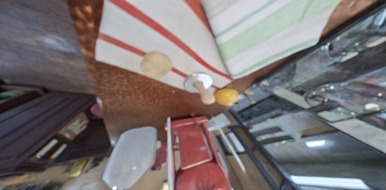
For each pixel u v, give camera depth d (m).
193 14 0.093
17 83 0.842
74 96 1.016
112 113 0.219
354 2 0.122
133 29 0.092
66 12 0.557
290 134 2.561
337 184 1.247
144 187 1.346
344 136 1.644
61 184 1.065
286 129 2.657
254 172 1.211
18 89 0.825
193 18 0.096
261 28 0.110
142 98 0.196
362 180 1.263
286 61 0.199
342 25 0.149
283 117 2.793
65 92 1.022
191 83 0.178
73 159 1.119
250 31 0.109
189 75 0.163
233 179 1.316
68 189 1.059
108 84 0.144
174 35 0.106
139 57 0.118
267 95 2.830
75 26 0.082
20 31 0.580
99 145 1.352
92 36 0.090
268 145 2.889
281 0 0.090
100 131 1.510
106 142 1.424
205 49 0.130
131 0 0.075
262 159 1.081
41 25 0.578
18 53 0.667
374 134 0.546
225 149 1.718
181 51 0.124
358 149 1.549
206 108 0.340
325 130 2.113
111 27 0.087
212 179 0.219
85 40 0.091
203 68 0.161
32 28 0.580
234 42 0.116
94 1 0.072
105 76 0.131
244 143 1.167
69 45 0.695
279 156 2.609
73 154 1.164
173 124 0.333
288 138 2.570
